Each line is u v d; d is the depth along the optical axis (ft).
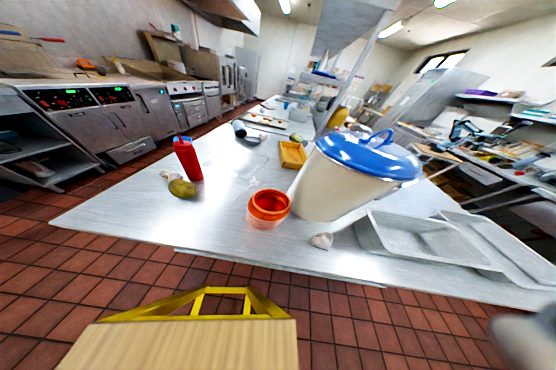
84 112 3.686
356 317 3.027
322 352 2.539
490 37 8.304
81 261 2.899
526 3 6.136
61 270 2.742
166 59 7.298
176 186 1.250
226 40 12.850
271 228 1.293
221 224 1.259
